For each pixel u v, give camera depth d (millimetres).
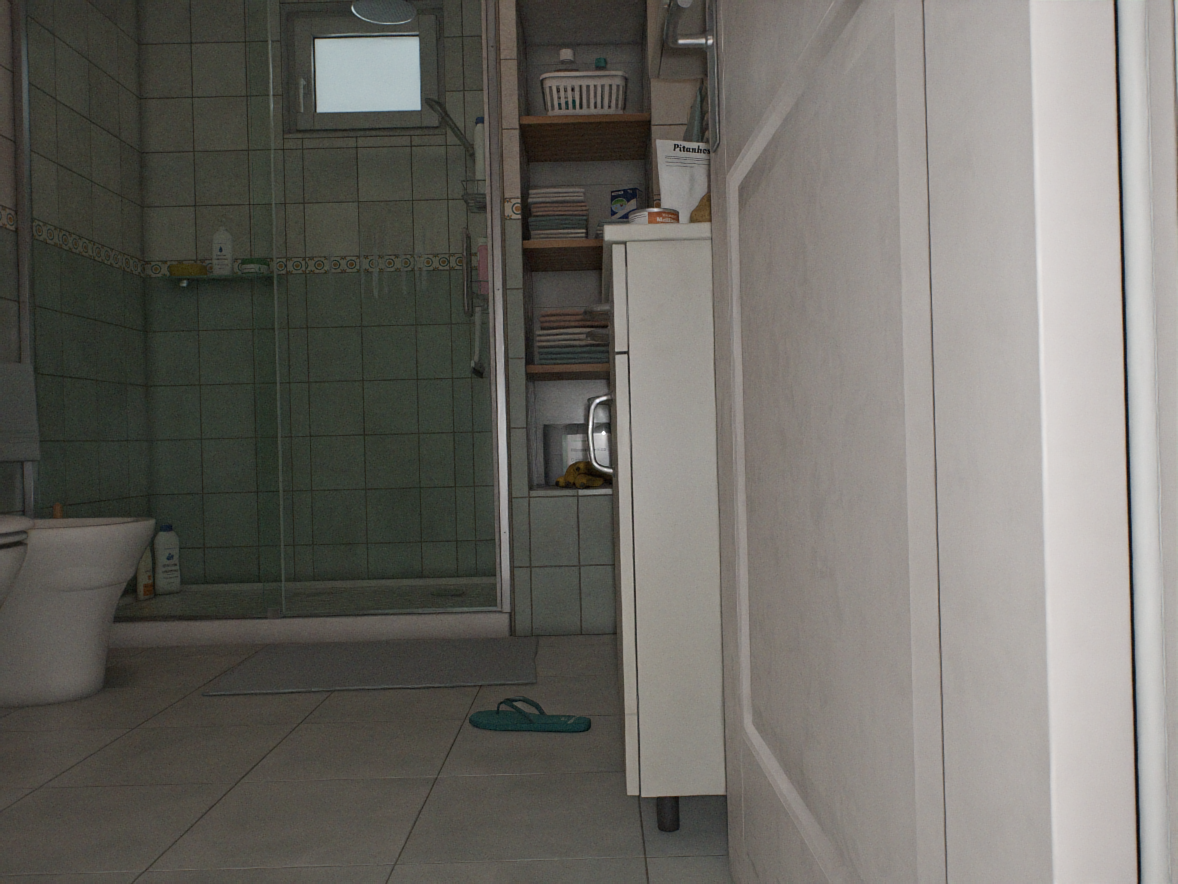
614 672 2330
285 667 2455
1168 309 375
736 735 1147
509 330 2783
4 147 2735
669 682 1355
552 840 1362
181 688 2285
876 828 634
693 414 1356
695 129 2134
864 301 630
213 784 1626
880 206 594
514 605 2784
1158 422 385
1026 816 414
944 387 491
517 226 2783
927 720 546
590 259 2997
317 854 1336
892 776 600
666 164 1584
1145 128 385
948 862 502
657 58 1916
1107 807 392
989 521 443
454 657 2519
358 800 1535
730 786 1201
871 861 647
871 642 634
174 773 1686
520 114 2854
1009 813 430
